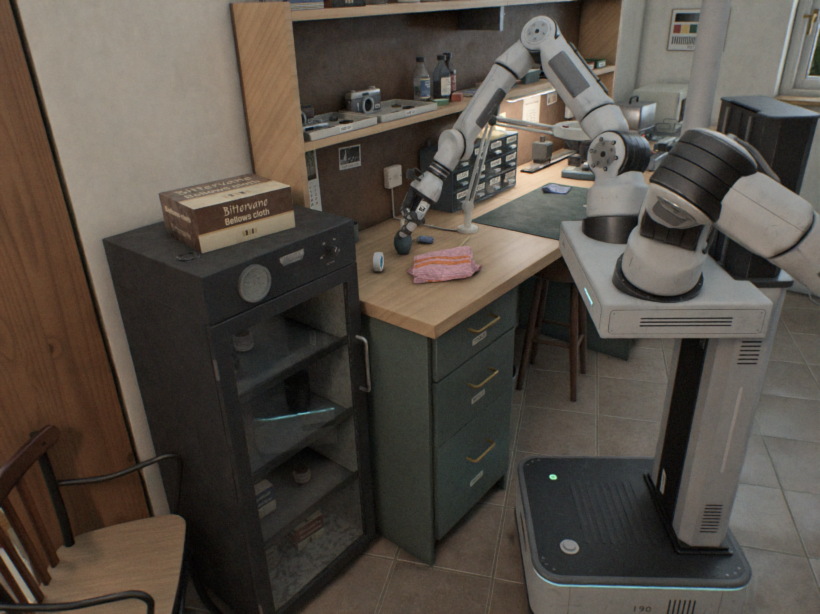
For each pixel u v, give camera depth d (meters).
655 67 3.696
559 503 1.848
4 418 1.465
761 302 1.248
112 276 1.536
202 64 1.619
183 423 1.581
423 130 2.343
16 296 1.418
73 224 1.497
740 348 1.415
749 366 1.434
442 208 2.380
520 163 2.953
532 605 1.722
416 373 1.710
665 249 1.221
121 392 1.688
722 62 3.475
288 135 1.665
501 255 1.973
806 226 0.766
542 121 3.012
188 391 1.498
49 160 1.399
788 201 0.775
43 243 1.433
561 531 1.754
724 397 1.472
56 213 1.438
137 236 1.507
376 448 1.948
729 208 0.785
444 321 1.605
